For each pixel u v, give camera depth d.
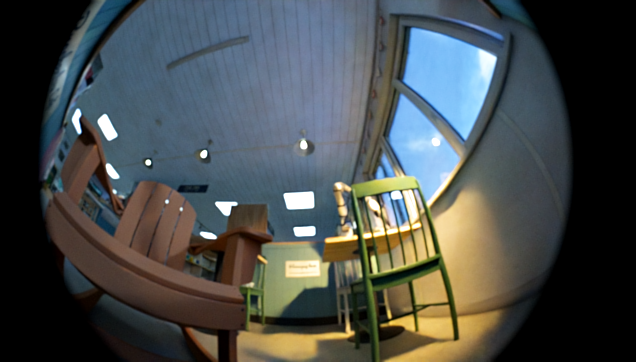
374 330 0.366
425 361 0.173
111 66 0.955
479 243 0.445
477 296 0.323
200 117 2.021
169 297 0.168
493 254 0.329
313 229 4.767
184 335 0.377
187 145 2.361
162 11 0.819
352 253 1.239
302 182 3.150
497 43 0.219
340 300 1.515
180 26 1.068
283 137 2.378
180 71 1.485
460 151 0.705
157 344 0.183
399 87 1.329
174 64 1.350
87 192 0.757
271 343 0.696
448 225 0.721
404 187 0.731
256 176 2.983
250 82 1.755
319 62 1.627
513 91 0.218
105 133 1.753
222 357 0.205
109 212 1.268
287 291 1.630
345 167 2.884
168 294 0.171
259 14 1.188
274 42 1.438
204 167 2.763
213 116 2.037
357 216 0.694
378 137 2.052
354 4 1.119
